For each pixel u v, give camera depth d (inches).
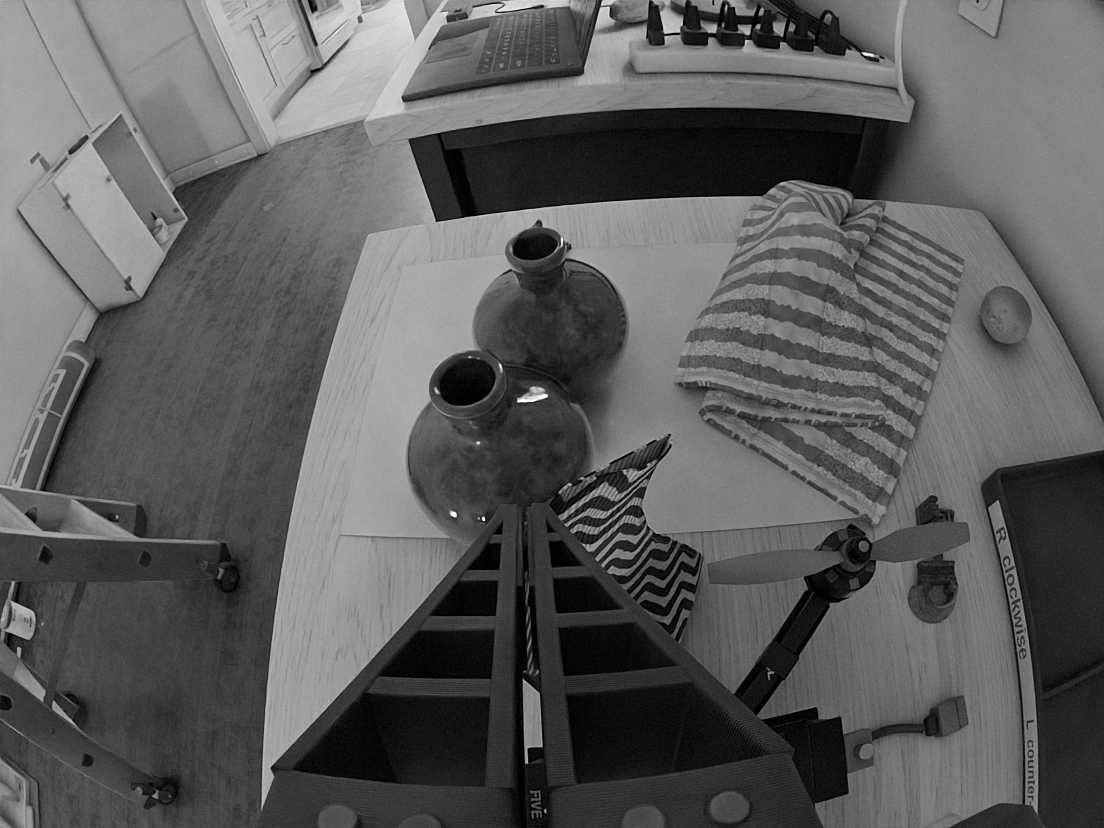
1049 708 7.03
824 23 24.40
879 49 20.64
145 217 81.25
